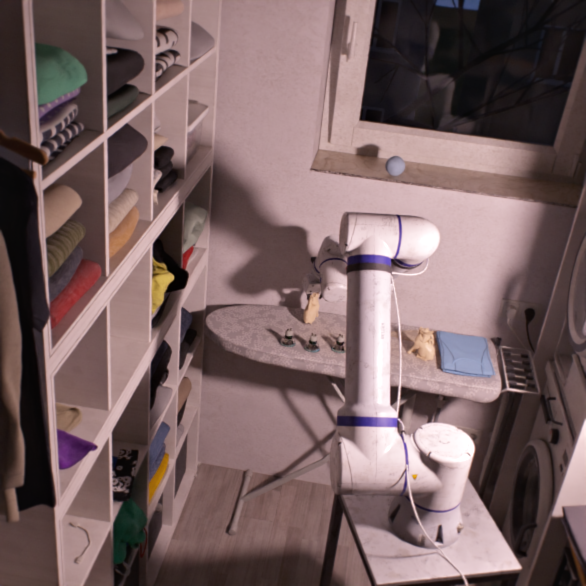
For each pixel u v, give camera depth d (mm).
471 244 2874
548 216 2783
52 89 1365
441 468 1950
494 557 2050
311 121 2747
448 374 2750
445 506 2013
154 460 2730
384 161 2976
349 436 1975
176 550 3088
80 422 1967
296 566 3075
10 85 1265
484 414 3211
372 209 2867
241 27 2633
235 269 3065
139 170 2070
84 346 1934
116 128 1737
